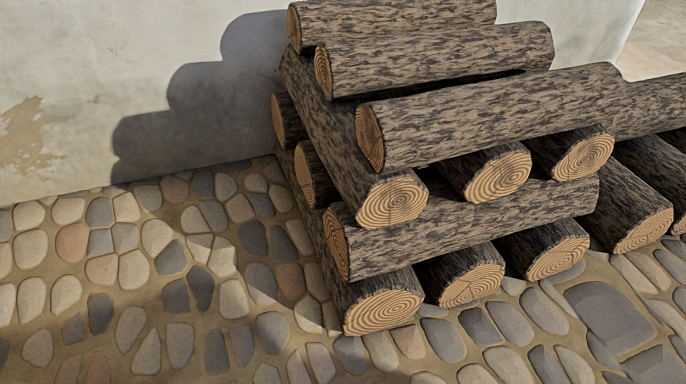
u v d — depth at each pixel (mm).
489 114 481
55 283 671
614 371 609
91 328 620
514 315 666
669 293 708
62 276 680
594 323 662
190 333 621
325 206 658
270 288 681
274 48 775
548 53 623
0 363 579
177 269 699
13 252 709
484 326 650
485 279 646
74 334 613
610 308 682
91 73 697
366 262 541
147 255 716
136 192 820
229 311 649
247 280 690
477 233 589
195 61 742
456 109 472
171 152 835
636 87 808
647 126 807
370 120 463
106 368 581
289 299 669
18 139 719
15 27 623
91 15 646
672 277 731
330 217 571
